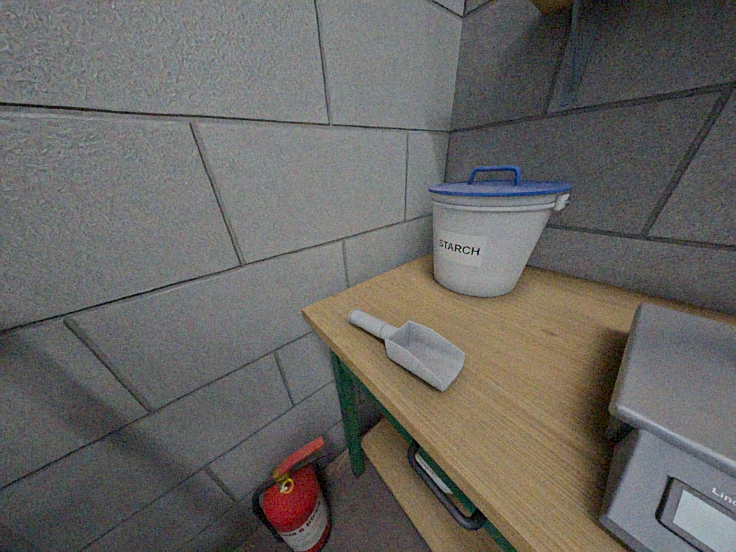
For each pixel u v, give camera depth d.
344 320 0.461
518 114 0.548
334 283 0.614
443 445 0.247
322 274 0.577
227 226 0.404
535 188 0.395
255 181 0.407
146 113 0.298
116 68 0.271
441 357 0.341
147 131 0.305
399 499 0.709
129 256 0.337
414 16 0.486
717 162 0.371
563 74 0.469
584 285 0.525
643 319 0.303
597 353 0.347
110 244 0.320
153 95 0.297
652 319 0.302
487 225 0.412
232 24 0.319
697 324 0.289
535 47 0.487
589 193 0.499
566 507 0.198
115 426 0.405
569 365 0.330
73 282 0.311
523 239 0.420
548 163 0.536
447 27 0.550
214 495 0.612
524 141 0.557
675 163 0.402
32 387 0.322
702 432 0.181
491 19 0.527
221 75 0.330
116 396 0.390
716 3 0.329
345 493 0.870
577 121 0.476
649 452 0.186
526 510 0.198
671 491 0.168
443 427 0.264
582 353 0.348
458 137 0.675
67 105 0.259
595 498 0.202
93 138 0.279
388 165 0.586
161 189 0.333
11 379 0.307
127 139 0.296
